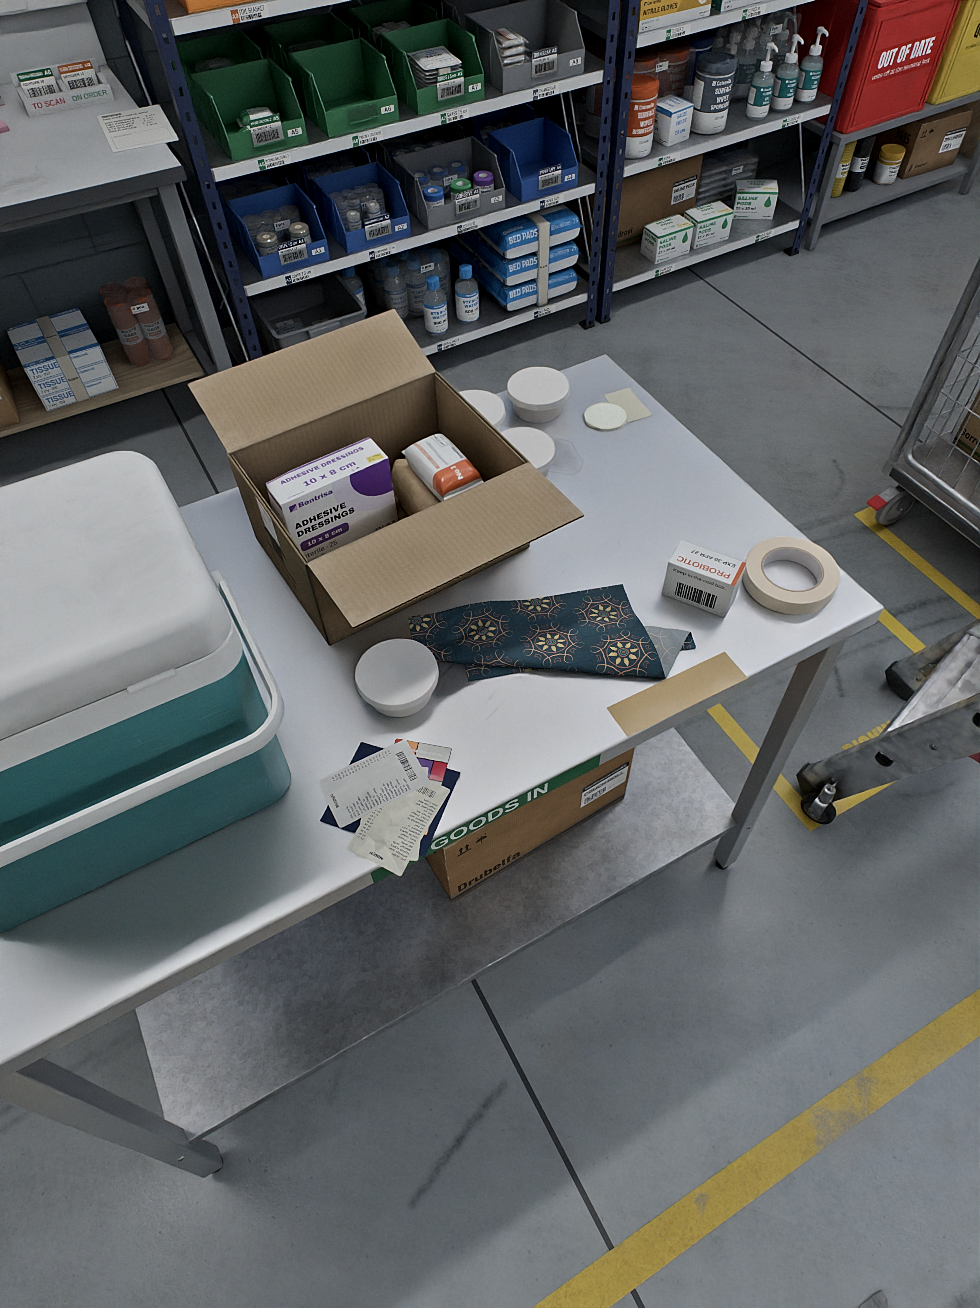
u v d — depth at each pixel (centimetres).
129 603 71.8
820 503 251.0
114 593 72.5
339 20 235.1
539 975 171.4
